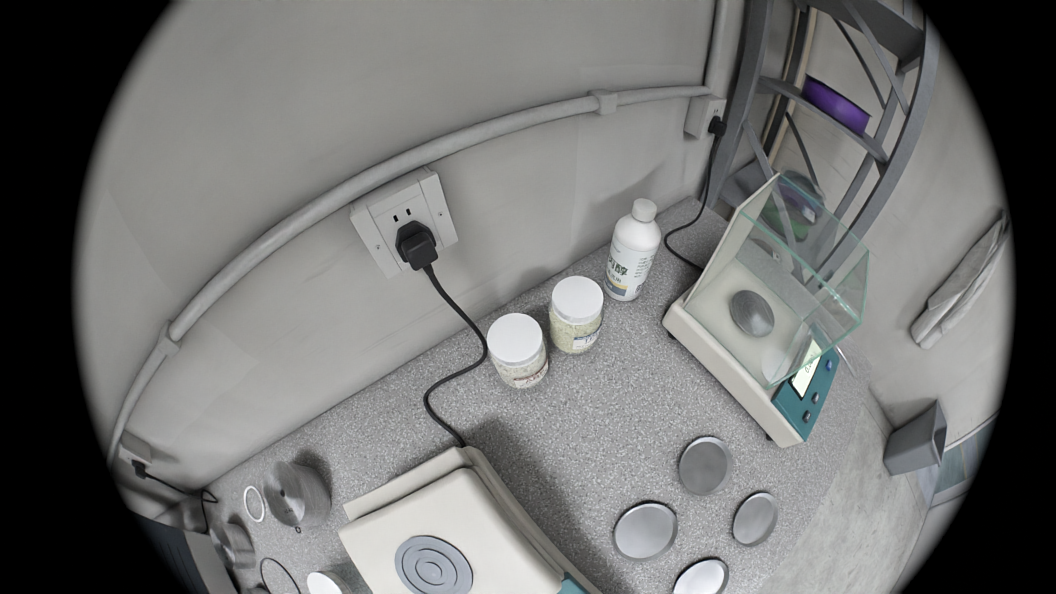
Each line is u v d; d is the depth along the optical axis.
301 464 0.318
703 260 0.564
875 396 0.934
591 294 0.386
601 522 0.298
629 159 0.451
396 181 0.234
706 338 0.381
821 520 0.627
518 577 0.168
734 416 0.370
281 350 0.264
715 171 0.633
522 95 0.265
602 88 0.313
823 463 0.279
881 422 0.819
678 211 0.661
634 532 0.283
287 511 0.216
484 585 0.160
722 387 0.402
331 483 0.309
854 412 0.316
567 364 0.444
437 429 0.382
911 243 0.562
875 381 0.934
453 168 0.282
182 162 0.079
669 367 0.431
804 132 0.920
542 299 0.518
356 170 0.215
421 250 0.245
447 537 0.191
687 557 0.245
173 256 0.105
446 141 0.237
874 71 0.352
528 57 0.234
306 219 0.191
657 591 0.217
